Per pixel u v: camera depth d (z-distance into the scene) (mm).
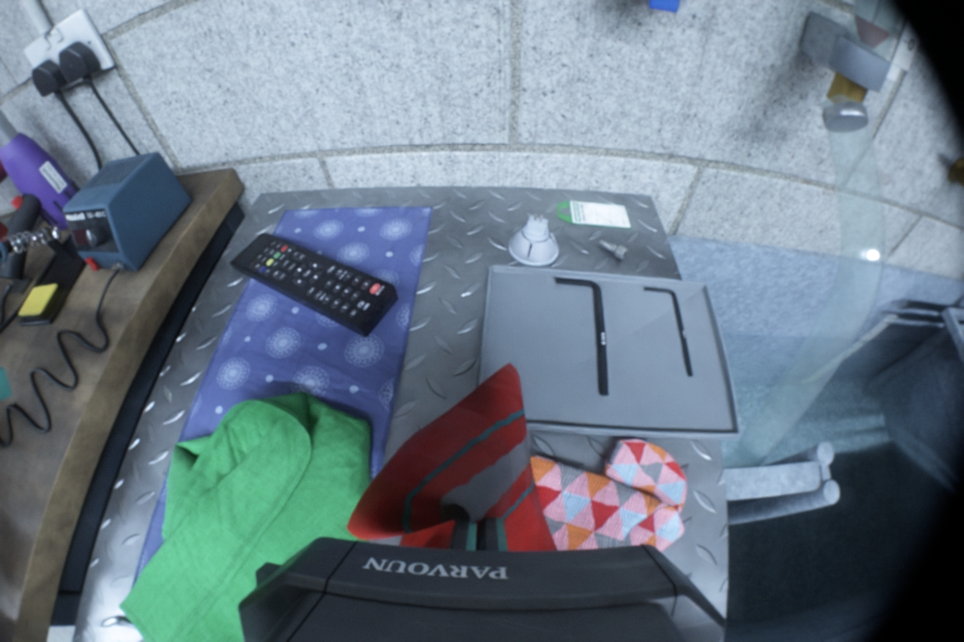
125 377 321
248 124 411
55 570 210
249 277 402
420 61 322
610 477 223
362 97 366
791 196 328
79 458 261
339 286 341
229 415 271
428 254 381
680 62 259
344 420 271
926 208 230
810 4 154
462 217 406
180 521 226
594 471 237
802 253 360
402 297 353
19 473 239
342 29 303
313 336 342
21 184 385
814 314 442
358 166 446
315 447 261
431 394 293
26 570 184
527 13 264
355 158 436
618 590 60
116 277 371
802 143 270
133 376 331
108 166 371
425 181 451
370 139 411
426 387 297
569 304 317
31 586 182
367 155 433
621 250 333
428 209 421
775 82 233
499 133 375
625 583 62
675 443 234
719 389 246
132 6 277
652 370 268
